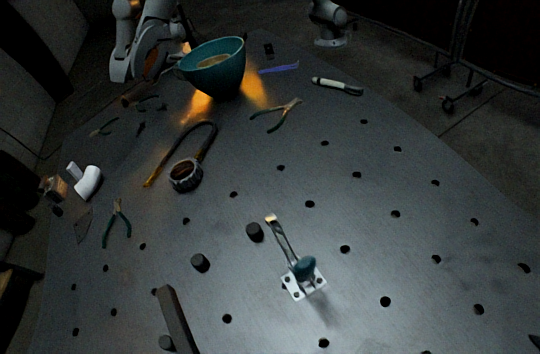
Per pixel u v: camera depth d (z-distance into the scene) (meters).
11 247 1.851
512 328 0.282
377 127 0.555
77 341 0.394
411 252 0.386
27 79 3.224
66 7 6.744
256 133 0.620
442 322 0.309
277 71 0.769
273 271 0.420
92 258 0.506
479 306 0.311
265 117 0.648
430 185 0.446
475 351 0.276
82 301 0.444
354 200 0.465
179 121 0.723
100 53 4.953
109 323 0.408
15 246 1.848
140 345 0.376
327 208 0.467
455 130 1.592
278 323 0.368
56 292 0.469
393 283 0.365
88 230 0.558
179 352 0.339
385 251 0.398
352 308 0.359
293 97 0.674
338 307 0.364
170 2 0.459
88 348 0.383
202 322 0.389
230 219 0.496
